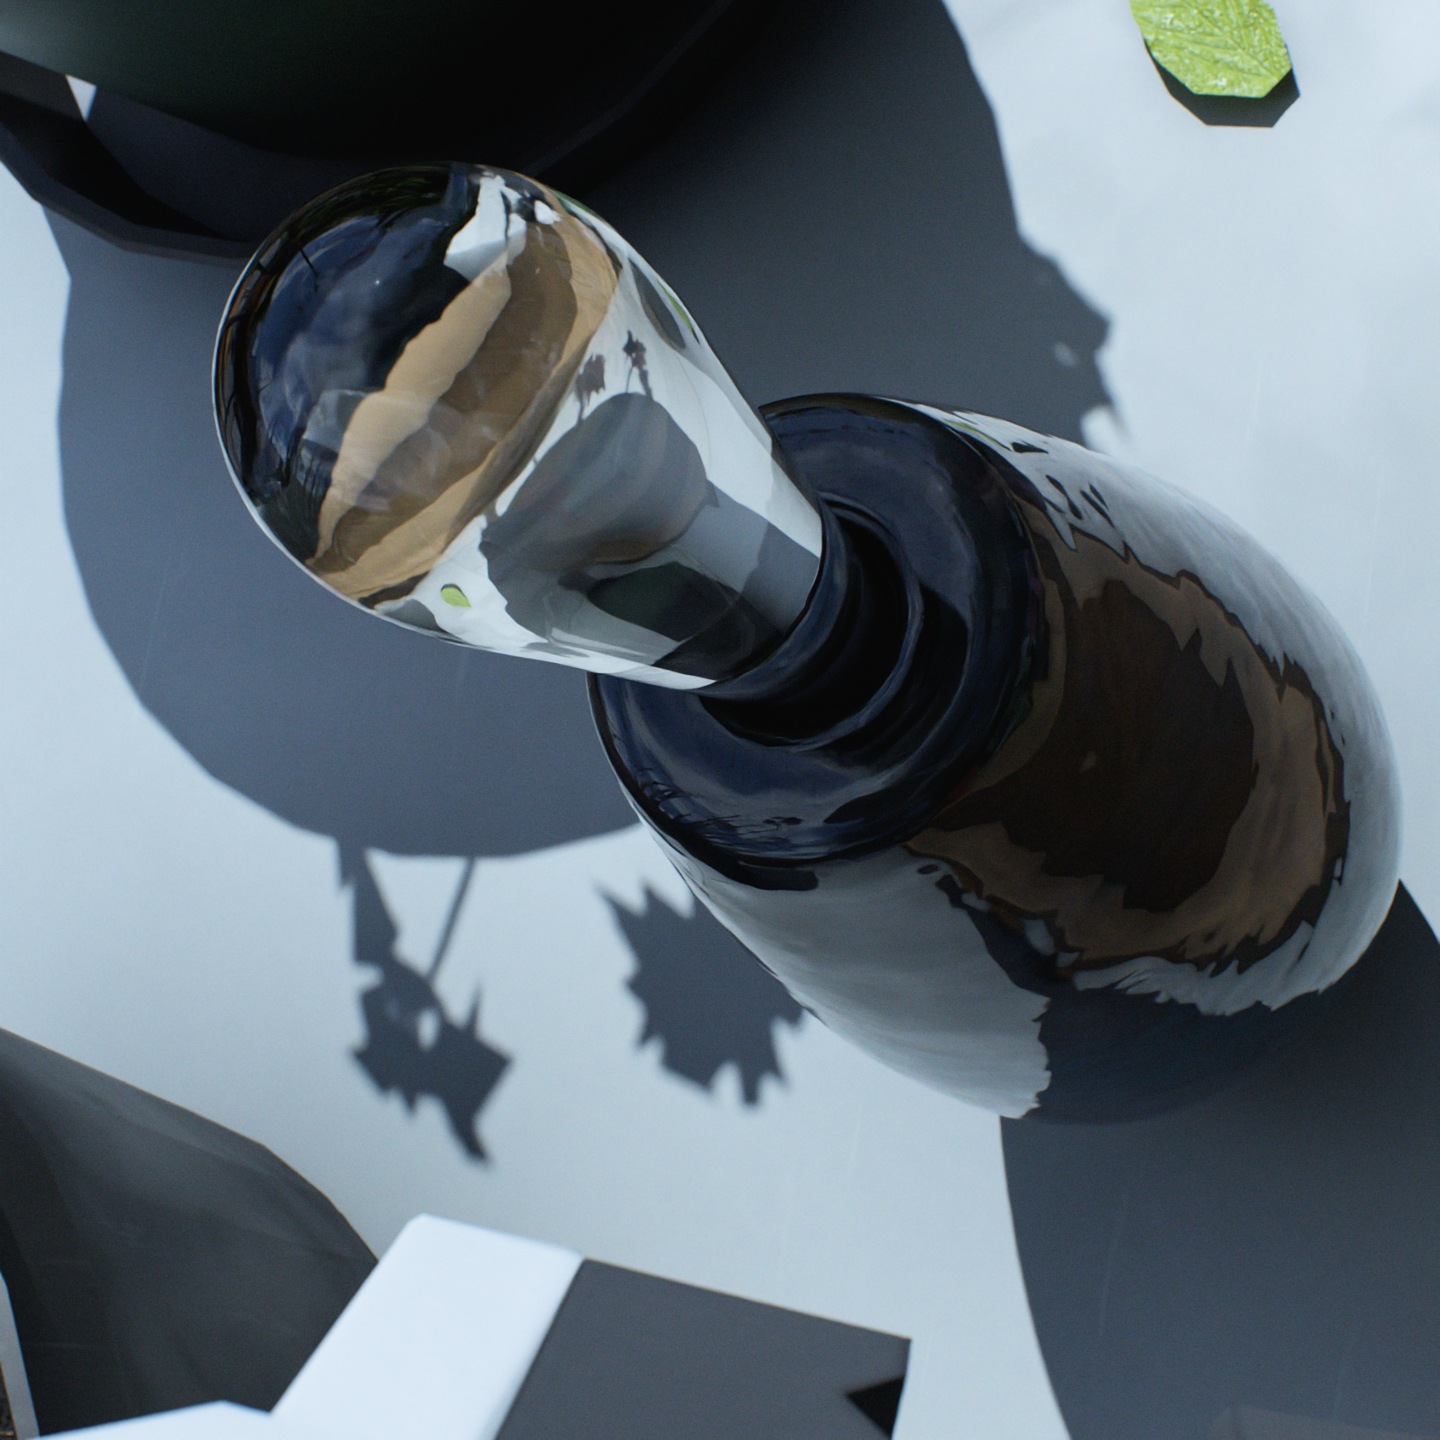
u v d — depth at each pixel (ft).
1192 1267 0.859
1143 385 0.927
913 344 0.964
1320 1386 0.835
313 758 1.026
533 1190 0.954
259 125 0.997
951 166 0.973
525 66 0.996
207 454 1.074
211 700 1.049
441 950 0.988
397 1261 0.224
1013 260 0.956
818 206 0.990
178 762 1.049
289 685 1.036
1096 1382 0.863
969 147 0.971
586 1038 0.958
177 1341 0.741
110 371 1.103
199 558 1.065
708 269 1.003
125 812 1.055
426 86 0.976
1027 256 0.954
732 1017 0.938
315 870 1.015
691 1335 0.222
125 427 1.093
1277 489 0.901
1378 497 0.887
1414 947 0.853
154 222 1.044
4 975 1.062
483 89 1.000
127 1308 0.717
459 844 0.994
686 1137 0.936
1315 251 0.912
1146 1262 0.865
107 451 1.095
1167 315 0.929
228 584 1.057
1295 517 0.897
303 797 1.024
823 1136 0.917
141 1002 1.034
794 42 1.009
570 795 0.980
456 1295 0.220
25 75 1.105
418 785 1.005
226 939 1.024
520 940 0.976
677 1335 0.221
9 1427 0.676
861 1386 0.219
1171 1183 0.867
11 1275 0.650
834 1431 0.209
